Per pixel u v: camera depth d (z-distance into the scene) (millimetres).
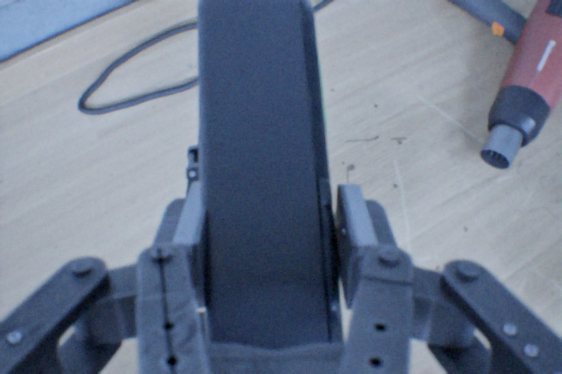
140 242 485
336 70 571
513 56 536
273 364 93
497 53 591
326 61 575
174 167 517
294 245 144
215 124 149
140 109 543
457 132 545
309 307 140
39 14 503
